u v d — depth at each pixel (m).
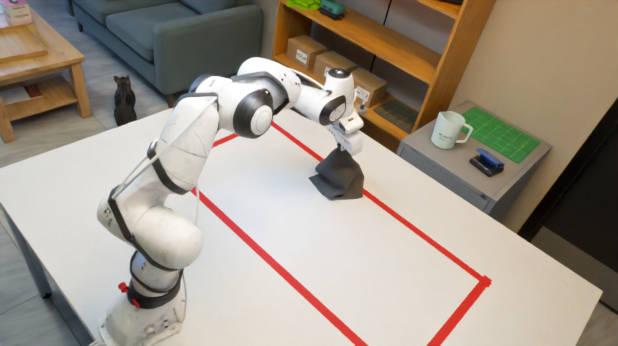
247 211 1.499
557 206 2.293
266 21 3.177
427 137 1.985
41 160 1.526
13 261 2.001
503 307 1.368
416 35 2.386
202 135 0.911
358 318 1.261
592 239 2.234
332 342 1.195
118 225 0.925
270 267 1.344
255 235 1.427
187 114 0.899
